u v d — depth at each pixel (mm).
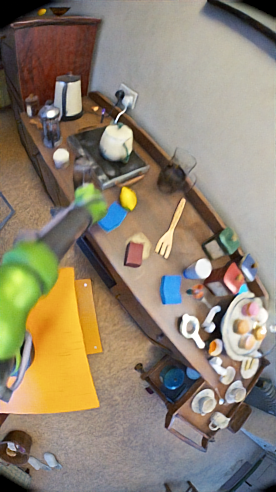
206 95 410
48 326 452
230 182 565
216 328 605
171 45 332
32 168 1417
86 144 602
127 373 1195
